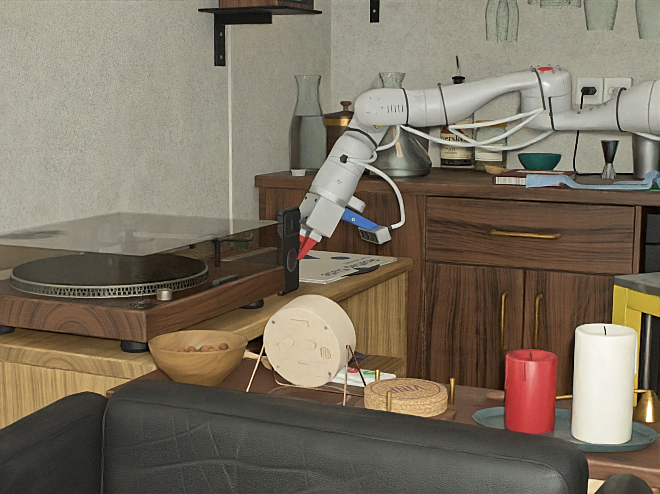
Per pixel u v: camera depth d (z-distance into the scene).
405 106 1.912
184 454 1.137
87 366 1.475
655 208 2.265
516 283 2.286
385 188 2.380
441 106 1.914
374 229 1.954
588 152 2.654
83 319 1.486
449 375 2.379
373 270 2.149
